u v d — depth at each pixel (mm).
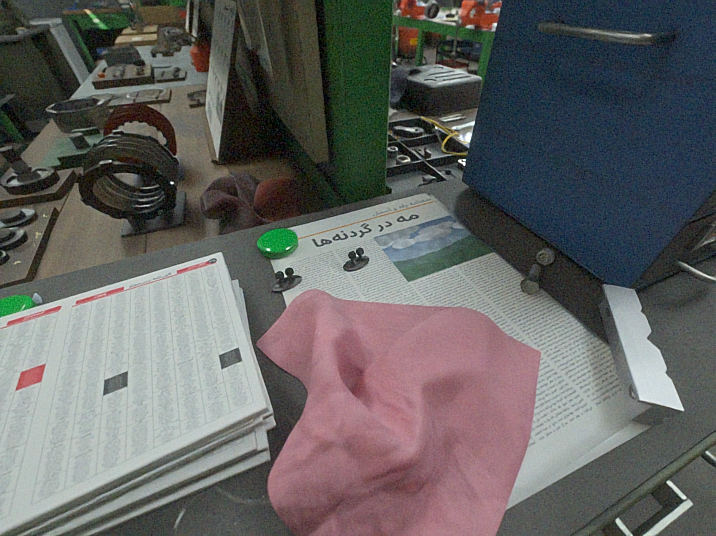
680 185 252
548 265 364
